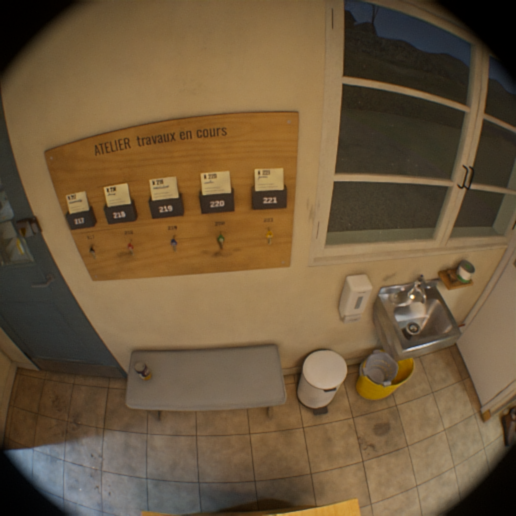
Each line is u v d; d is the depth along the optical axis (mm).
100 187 866
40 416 1448
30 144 708
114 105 705
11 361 1670
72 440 1374
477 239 1264
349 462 1362
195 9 541
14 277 1097
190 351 1538
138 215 962
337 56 690
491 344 1459
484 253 1314
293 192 968
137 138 778
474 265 1372
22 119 635
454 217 1148
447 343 1195
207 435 1544
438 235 1215
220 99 749
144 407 1288
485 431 1267
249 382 1395
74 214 879
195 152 839
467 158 934
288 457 1428
